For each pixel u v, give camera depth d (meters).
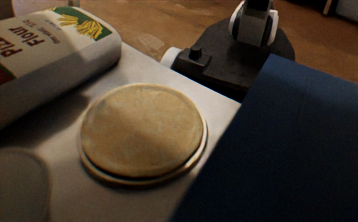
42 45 0.557
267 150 0.327
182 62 0.865
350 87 0.523
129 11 1.511
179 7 1.759
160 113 0.606
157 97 0.657
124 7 1.542
